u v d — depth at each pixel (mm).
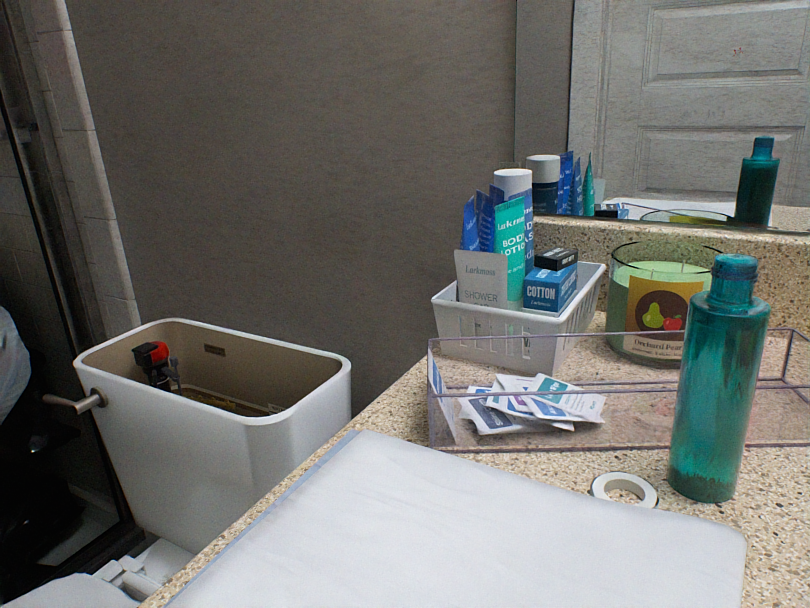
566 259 557
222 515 842
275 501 386
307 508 373
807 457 413
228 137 869
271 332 971
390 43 690
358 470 406
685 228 592
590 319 634
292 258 889
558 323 505
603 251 628
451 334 570
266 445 734
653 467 412
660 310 516
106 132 1006
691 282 501
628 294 531
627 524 340
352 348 891
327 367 885
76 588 843
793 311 558
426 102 693
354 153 768
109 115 987
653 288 512
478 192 584
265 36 775
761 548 341
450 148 698
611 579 305
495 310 530
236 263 956
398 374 863
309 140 797
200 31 827
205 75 850
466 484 386
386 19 683
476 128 673
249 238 921
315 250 860
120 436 905
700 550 313
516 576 315
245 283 961
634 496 386
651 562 311
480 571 320
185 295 1052
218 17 803
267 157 845
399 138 728
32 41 1005
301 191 835
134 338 1000
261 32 776
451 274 758
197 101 876
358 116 746
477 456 434
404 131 721
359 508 371
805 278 543
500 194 581
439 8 647
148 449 876
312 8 726
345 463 414
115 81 951
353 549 339
